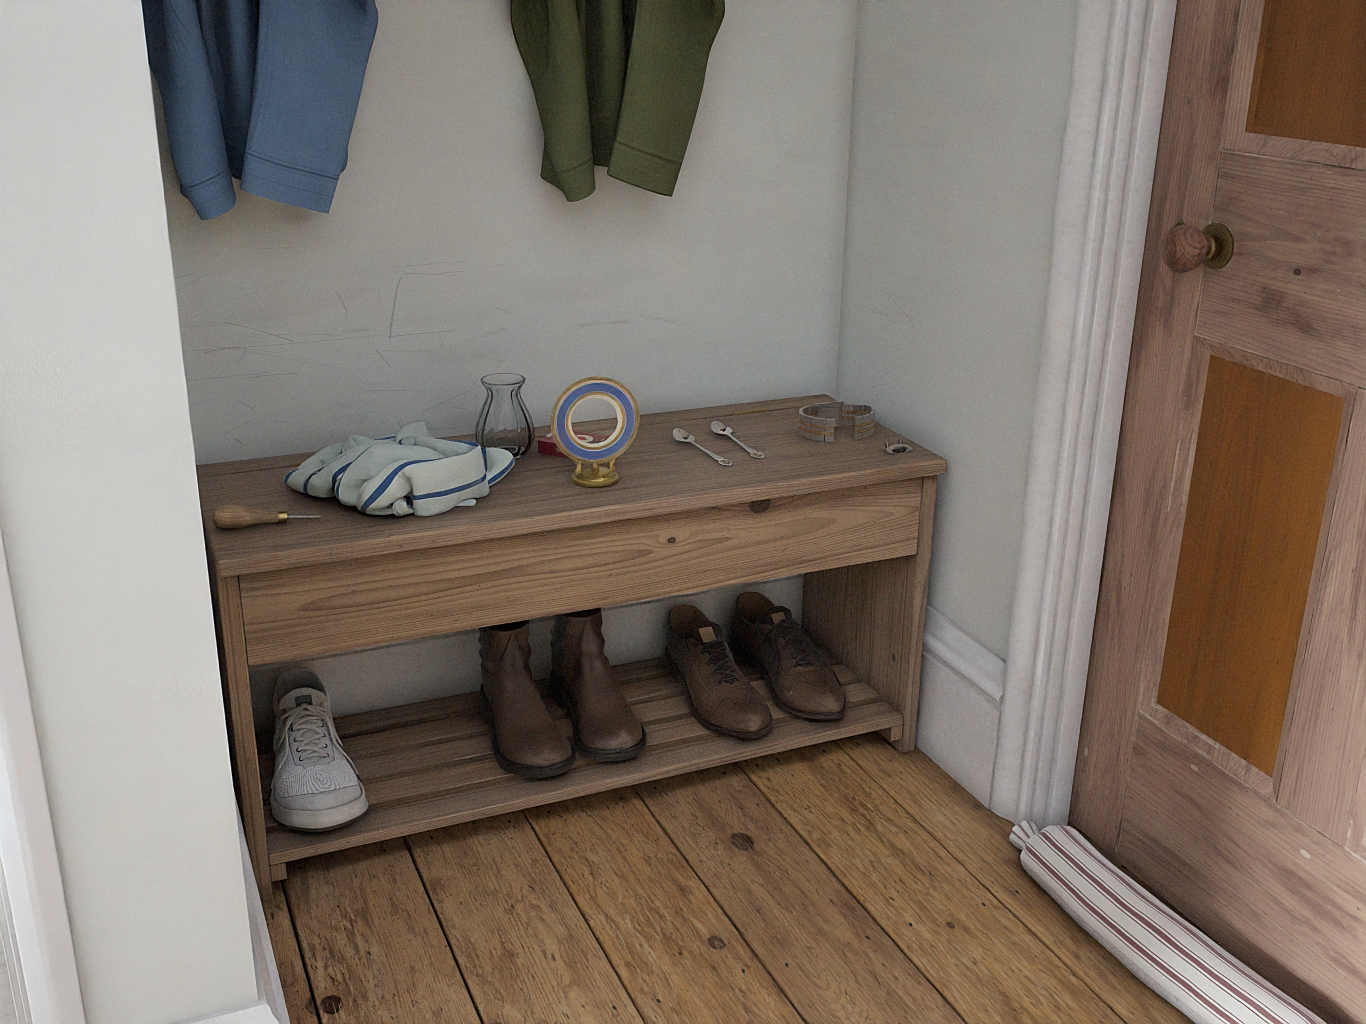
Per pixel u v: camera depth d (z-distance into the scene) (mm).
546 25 1857
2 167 954
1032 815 1908
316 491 1707
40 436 1023
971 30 1805
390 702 2093
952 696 2010
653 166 1887
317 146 1712
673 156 1910
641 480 1820
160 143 1731
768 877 1806
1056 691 1842
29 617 1063
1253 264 1492
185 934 1207
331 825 1748
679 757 1957
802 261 2156
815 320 2201
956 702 2002
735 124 2034
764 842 1880
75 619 1078
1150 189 1611
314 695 1892
